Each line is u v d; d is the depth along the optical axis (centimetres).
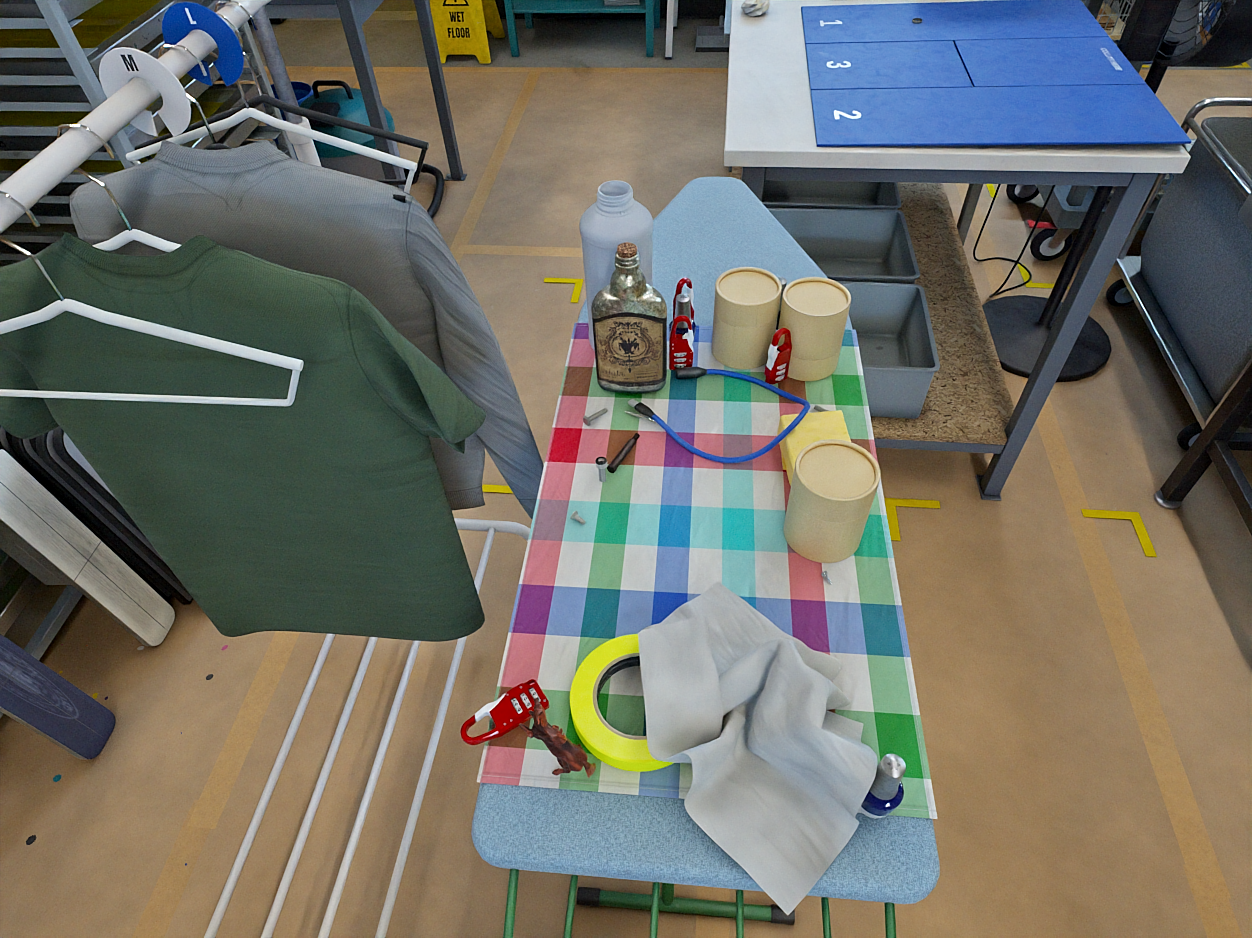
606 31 419.1
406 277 104.3
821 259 234.8
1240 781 149.8
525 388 232.2
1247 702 160.0
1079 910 136.5
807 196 258.2
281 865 146.5
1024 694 163.0
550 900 140.8
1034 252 262.1
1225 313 190.6
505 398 115.9
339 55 411.3
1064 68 149.3
